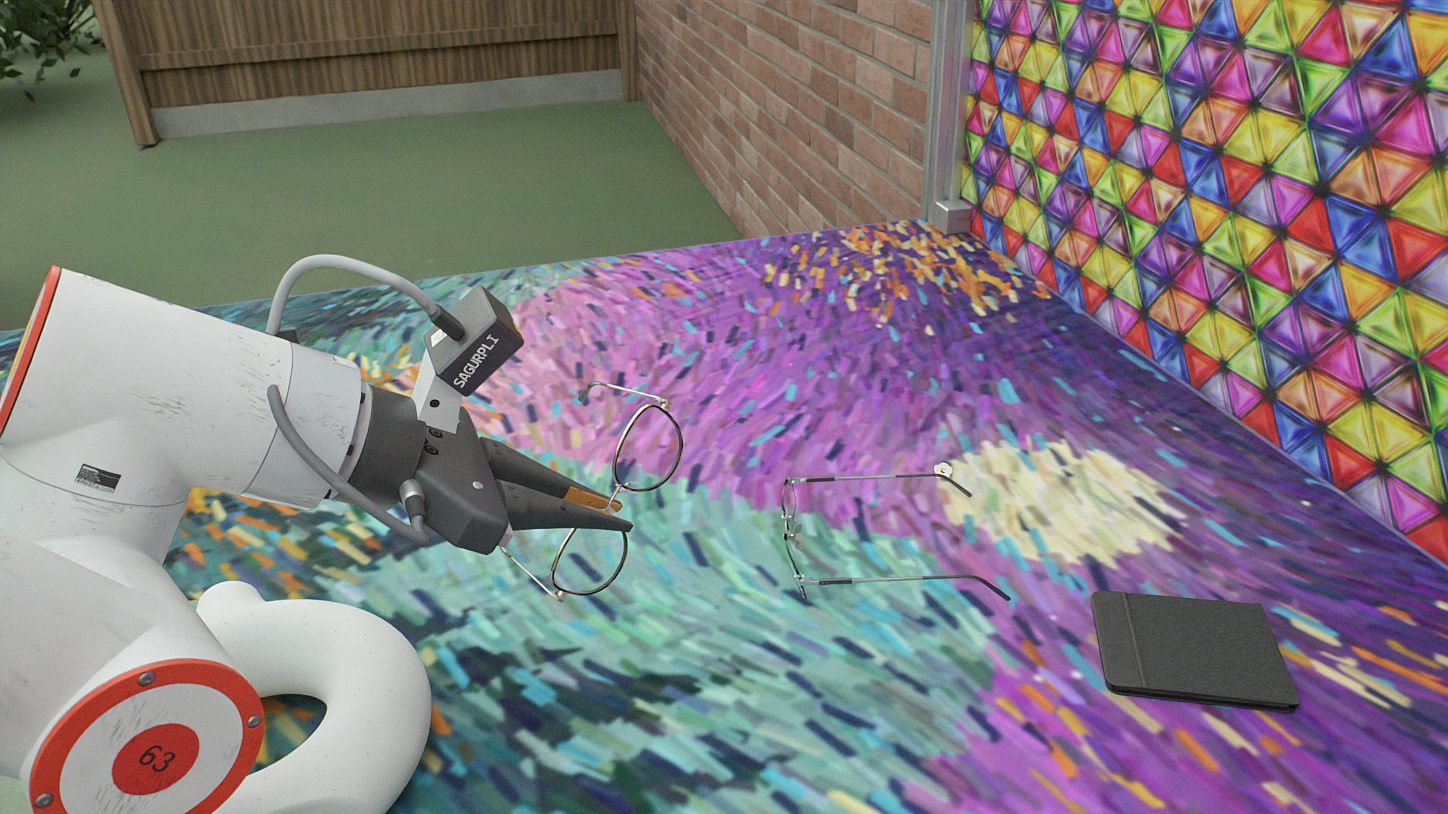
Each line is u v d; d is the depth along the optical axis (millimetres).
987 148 1290
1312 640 666
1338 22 747
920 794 572
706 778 588
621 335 1126
